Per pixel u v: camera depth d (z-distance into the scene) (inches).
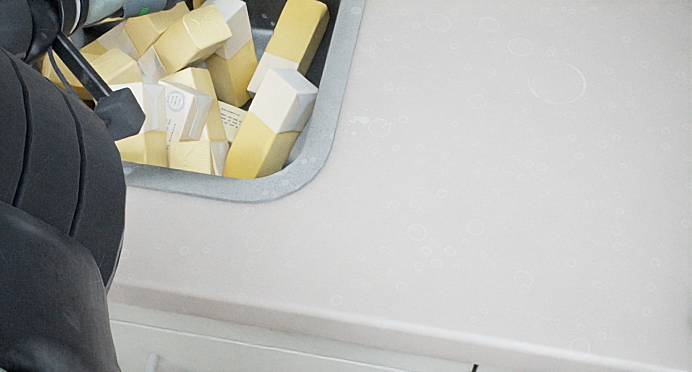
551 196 27.63
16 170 9.21
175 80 33.01
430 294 25.81
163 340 31.51
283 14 35.99
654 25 31.43
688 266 26.40
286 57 35.53
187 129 31.74
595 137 28.84
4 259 8.17
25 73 10.15
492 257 26.48
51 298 8.36
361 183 27.80
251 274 26.08
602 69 30.35
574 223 27.13
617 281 26.11
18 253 8.33
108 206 10.34
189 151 30.05
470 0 31.97
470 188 27.75
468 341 25.22
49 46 24.48
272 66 35.51
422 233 26.88
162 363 33.17
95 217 10.11
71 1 24.88
